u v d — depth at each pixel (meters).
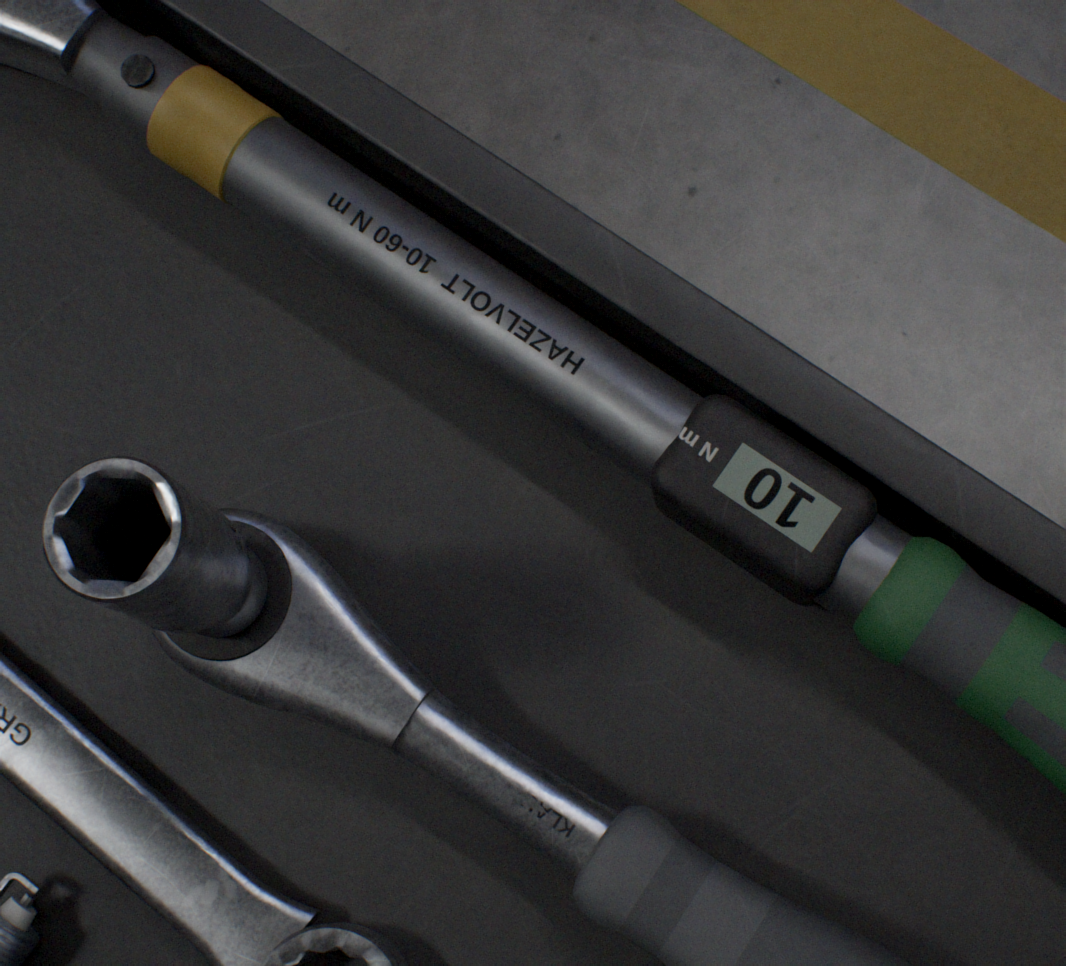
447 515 0.369
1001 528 0.344
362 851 0.356
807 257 1.174
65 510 0.287
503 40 1.227
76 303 0.386
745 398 0.361
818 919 0.328
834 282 1.168
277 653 0.345
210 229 0.387
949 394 1.146
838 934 0.325
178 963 0.355
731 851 0.349
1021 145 1.174
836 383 0.353
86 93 0.379
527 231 0.366
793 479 0.336
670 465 0.339
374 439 0.373
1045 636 0.327
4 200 0.393
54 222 0.391
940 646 0.329
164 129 0.368
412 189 0.382
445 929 0.352
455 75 1.225
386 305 0.361
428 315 0.355
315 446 0.374
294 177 0.361
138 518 0.314
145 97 0.369
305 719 0.363
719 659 0.357
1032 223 1.163
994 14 1.195
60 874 0.361
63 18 0.373
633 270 0.362
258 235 0.385
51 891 0.361
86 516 0.295
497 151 1.211
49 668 0.370
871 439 0.350
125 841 0.353
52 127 0.396
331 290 0.381
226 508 0.355
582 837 0.334
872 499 0.335
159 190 0.390
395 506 0.370
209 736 0.364
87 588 0.283
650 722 0.356
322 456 0.374
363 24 1.240
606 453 0.350
